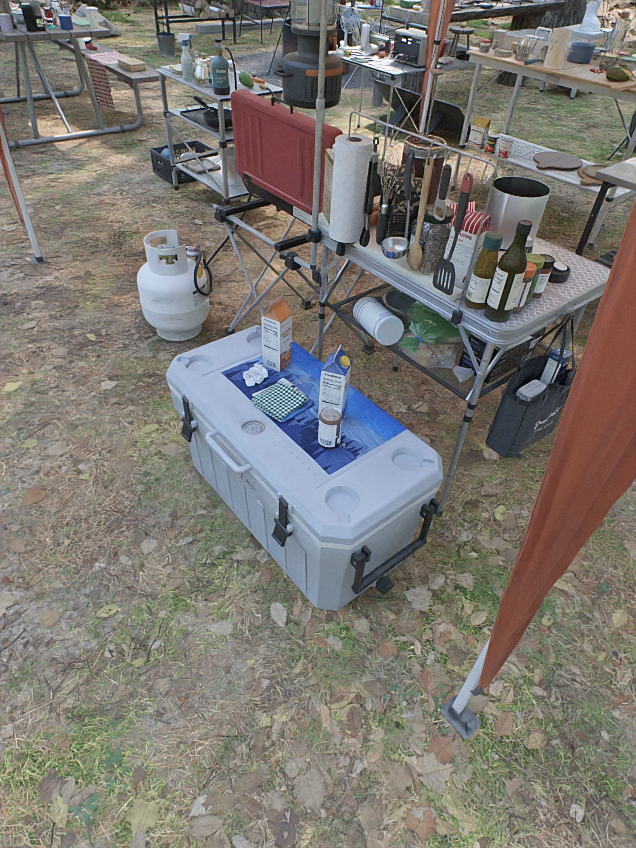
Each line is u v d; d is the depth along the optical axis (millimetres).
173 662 1575
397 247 1589
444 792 1377
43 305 2856
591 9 6013
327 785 1377
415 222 1607
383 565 1586
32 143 4509
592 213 2663
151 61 6784
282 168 2073
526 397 1655
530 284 1433
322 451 1541
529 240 1463
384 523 1448
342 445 1553
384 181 1626
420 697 1536
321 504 1407
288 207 2218
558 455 847
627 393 747
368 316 1881
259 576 1780
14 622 1641
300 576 1663
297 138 1931
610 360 739
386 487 1458
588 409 790
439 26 3975
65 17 4039
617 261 686
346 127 5288
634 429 769
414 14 5341
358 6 7713
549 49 3363
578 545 961
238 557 1827
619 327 708
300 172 1996
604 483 842
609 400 770
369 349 2668
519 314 1480
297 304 2983
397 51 4441
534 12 6067
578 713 1527
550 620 1719
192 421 1757
